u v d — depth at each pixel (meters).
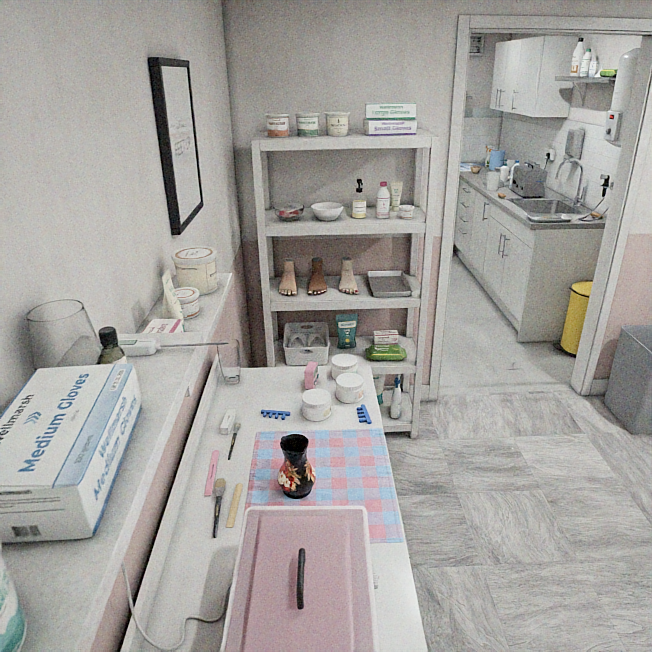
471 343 3.846
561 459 2.677
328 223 2.346
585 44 3.760
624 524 2.270
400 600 1.036
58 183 0.766
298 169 2.567
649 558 2.099
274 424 1.577
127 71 1.063
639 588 1.975
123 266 1.030
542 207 4.121
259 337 2.978
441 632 1.851
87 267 0.864
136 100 1.119
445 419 3.017
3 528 0.450
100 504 0.484
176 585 1.075
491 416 3.032
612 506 2.370
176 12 1.461
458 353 3.715
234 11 2.252
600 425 2.924
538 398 3.185
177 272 1.251
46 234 0.729
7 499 0.436
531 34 4.697
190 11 1.636
